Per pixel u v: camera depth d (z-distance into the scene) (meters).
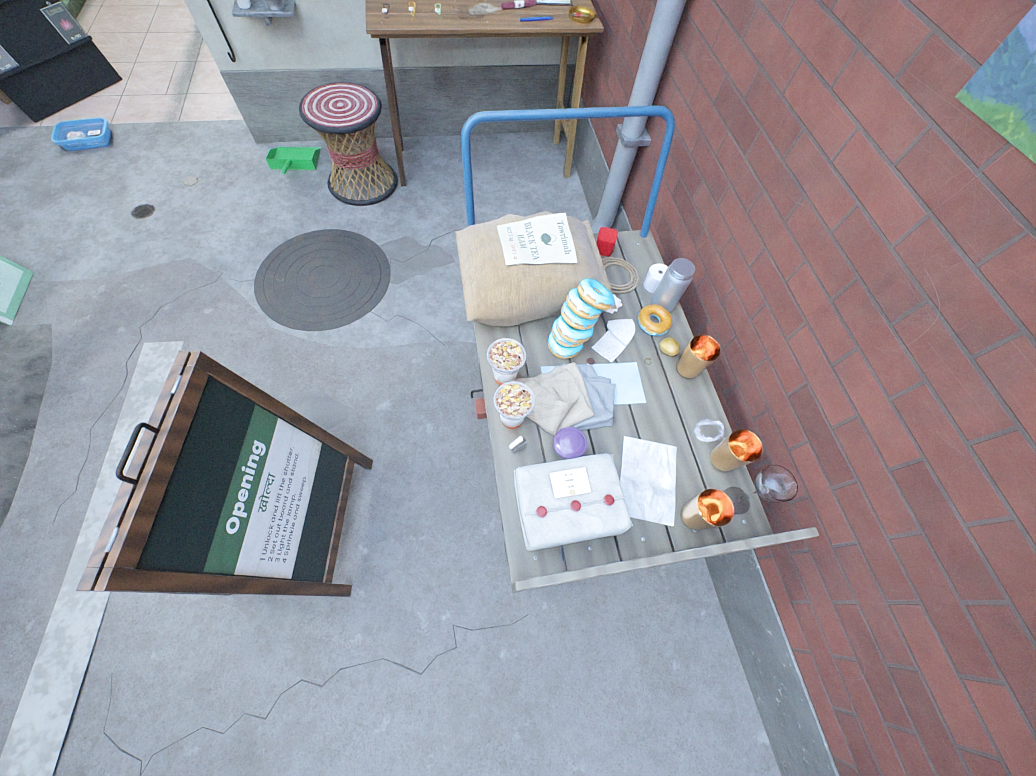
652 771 1.218
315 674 1.287
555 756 1.223
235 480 0.972
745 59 1.048
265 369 1.725
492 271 1.068
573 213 2.240
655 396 1.129
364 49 2.032
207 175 2.186
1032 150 0.563
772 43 0.961
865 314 0.820
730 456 0.961
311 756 1.193
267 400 1.076
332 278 1.945
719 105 1.161
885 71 0.732
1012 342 0.608
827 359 0.917
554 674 1.321
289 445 1.155
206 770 1.166
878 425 0.821
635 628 1.396
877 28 0.737
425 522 1.503
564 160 2.426
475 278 1.098
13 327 1.727
